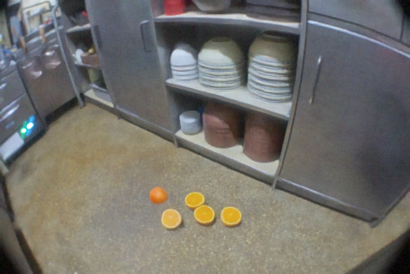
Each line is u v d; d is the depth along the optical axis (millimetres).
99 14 866
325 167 606
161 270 603
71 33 1212
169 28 754
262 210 770
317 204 748
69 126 1339
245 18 513
